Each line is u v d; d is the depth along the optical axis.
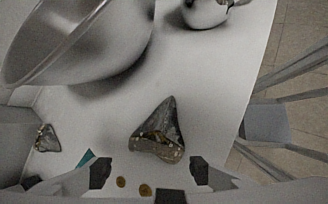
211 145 0.127
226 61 0.147
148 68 0.193
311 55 0.182
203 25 0.161
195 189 0.120
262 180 0.678
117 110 0.192
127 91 0.196
